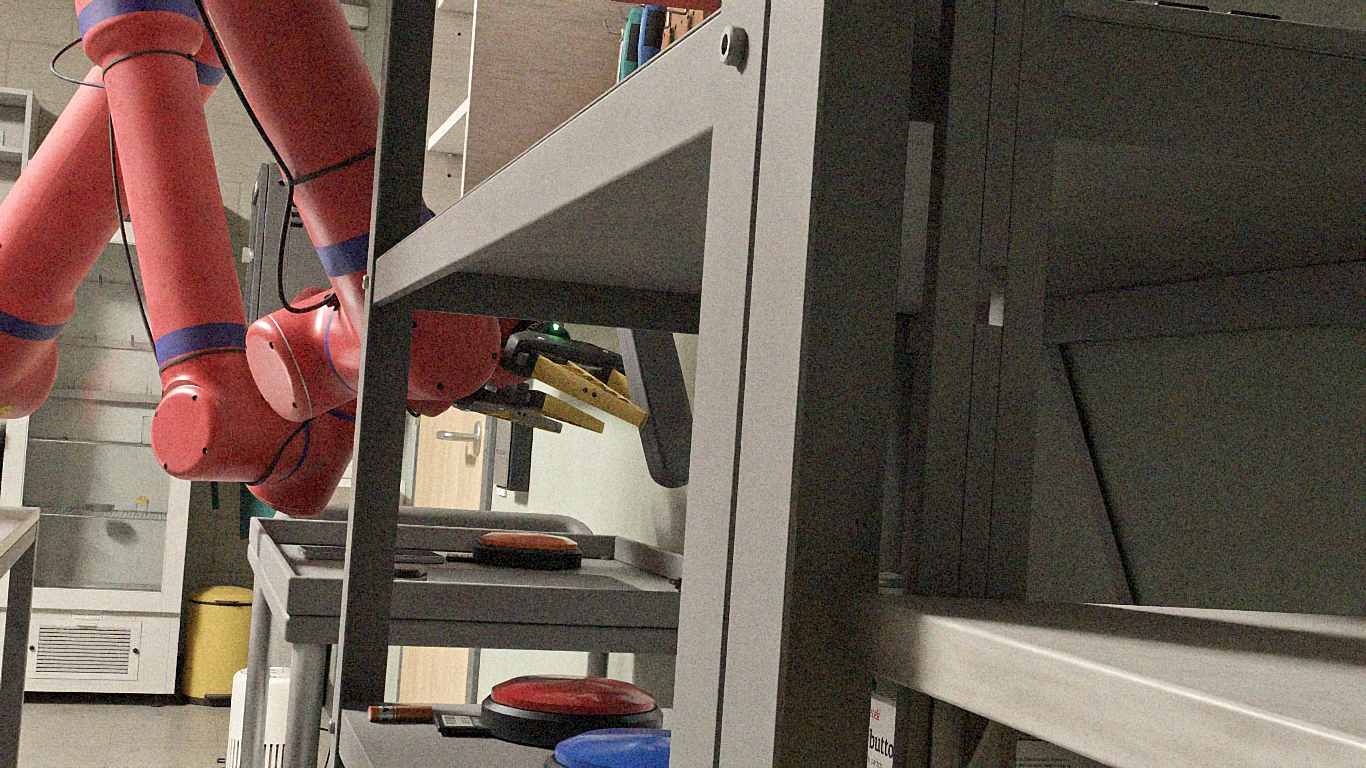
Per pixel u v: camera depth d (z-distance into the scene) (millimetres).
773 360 379
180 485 5689
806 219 365
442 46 2664
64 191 2108
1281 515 919
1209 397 991
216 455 1773
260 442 1820
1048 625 340
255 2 1332
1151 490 1042
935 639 340
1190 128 438
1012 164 404
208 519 6243
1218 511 974
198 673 5811
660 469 1416
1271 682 272
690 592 425
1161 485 1032
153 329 1837
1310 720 232
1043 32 406
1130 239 837
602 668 2118
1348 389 875
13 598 2302
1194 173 641
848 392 402
